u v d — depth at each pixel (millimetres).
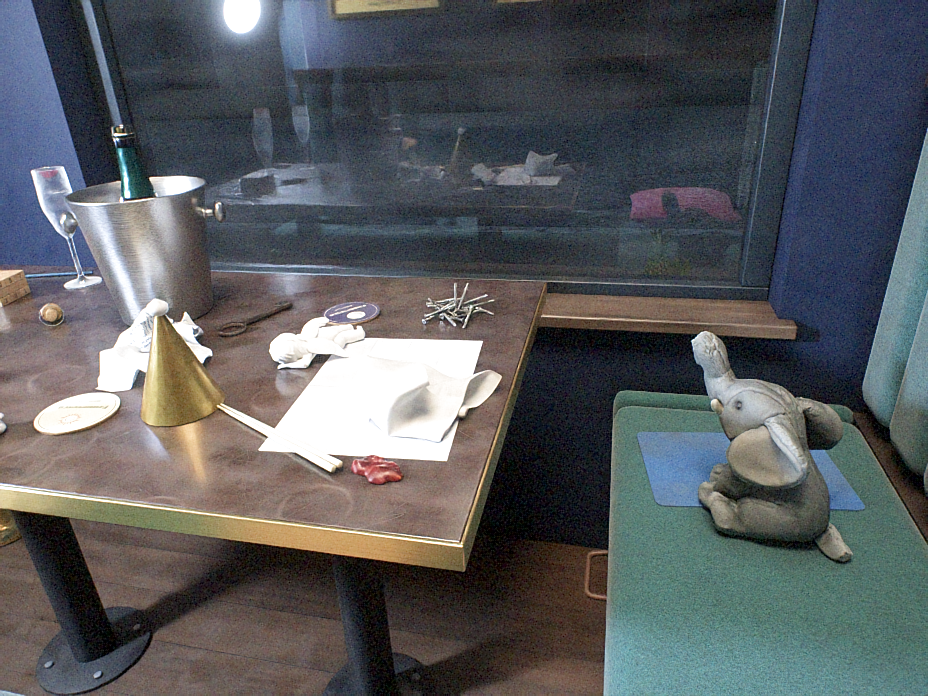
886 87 1042
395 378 736
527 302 1064
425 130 1370
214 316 1071
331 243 1535
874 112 1061
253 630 1402
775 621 805
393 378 736
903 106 1048
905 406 1037
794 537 895
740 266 1343
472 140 1357
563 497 1537
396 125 1380
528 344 930
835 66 1046
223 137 1481
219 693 1267
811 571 876
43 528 1193
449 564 568
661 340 1313
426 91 1335
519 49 1262
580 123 1294
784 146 1203
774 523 891
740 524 923
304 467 671
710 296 1352
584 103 1277
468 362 873
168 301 1015
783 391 887
